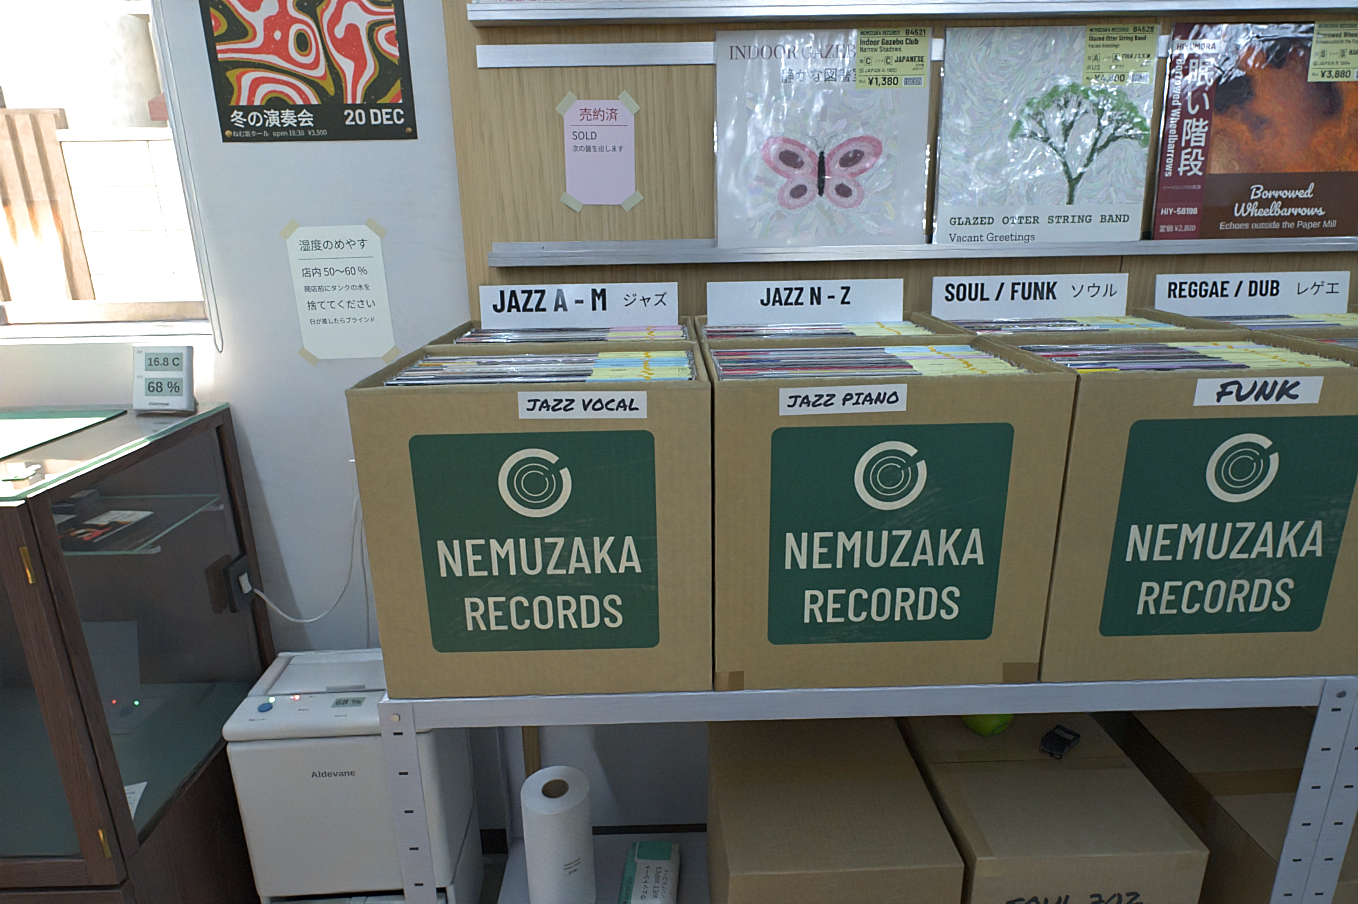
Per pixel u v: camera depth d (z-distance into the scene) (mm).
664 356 930
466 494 760
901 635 813
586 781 1299
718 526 775
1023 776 1130
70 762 961
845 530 778
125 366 1294
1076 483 768
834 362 874
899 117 1164
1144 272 1253
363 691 1290
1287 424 755
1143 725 1299
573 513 769
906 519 776
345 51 1164
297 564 1400
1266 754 1226
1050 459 761
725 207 1186
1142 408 748
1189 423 752
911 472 762
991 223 1197
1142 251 1202
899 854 997
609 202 1206
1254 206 1196
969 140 1172
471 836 1412
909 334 1086
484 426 741
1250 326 1101
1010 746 1193
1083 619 812
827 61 1148
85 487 969
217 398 1312
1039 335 969
